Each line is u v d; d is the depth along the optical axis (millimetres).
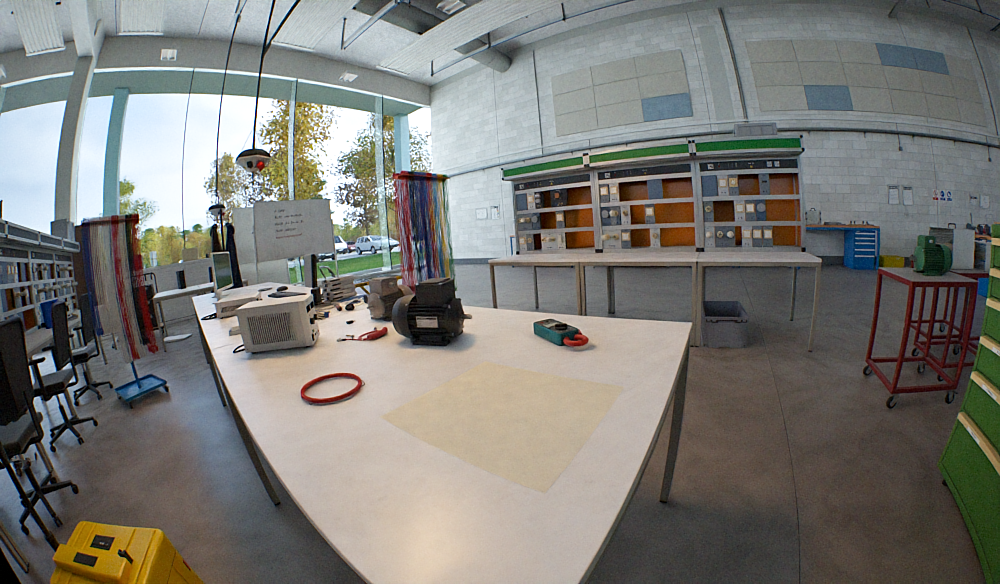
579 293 3056
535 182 3734
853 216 4945
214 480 987
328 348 939
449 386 678
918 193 3786
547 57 8316
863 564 385
